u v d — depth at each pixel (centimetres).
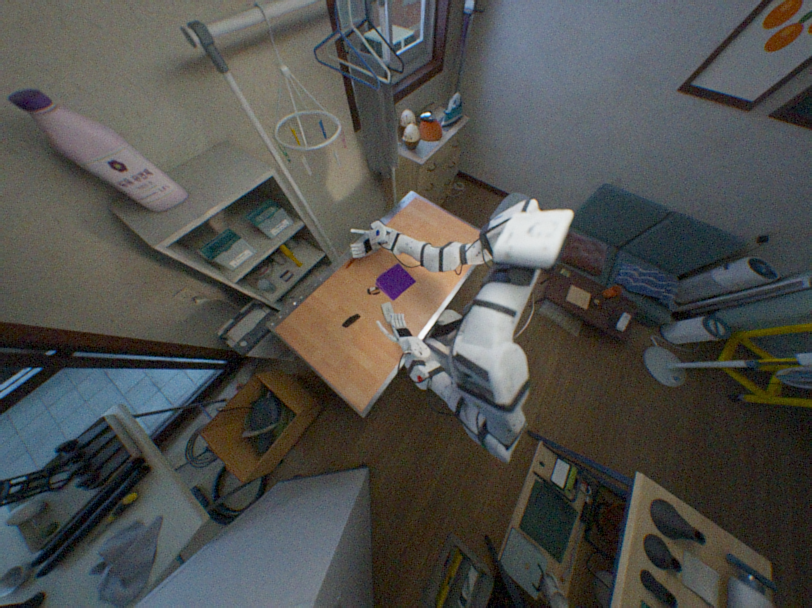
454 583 113.0
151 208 62.4
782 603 114.2
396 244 81.7
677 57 113.2
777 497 132.9
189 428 141.4
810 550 123.1
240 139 83.7
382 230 82.1
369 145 122.9
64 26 47.0
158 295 89.9
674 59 114.1
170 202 63.9
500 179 223.5
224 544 76.0
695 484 134.7
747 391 158.5
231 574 62.8
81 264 67.8
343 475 118.3
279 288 113.8
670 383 157.5
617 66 126.5
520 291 38.9
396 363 89.3
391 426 144.4
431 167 155.9
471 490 131.1
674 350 170.3
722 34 101.9
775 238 142.0
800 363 106.4
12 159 50.2
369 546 107.0
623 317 147.1
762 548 123.0
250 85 77.4
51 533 75.0
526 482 119.4
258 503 100.9
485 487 131.9
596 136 155.1
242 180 70.8
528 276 34.9
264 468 104.9
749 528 126.5
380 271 107.8
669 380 157.8
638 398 154.9
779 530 126.4
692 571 63.7
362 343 92.4
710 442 144.4
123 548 72.3
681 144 134.8
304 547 69.5
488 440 46.2
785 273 151.9
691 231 154.3
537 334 173.4
